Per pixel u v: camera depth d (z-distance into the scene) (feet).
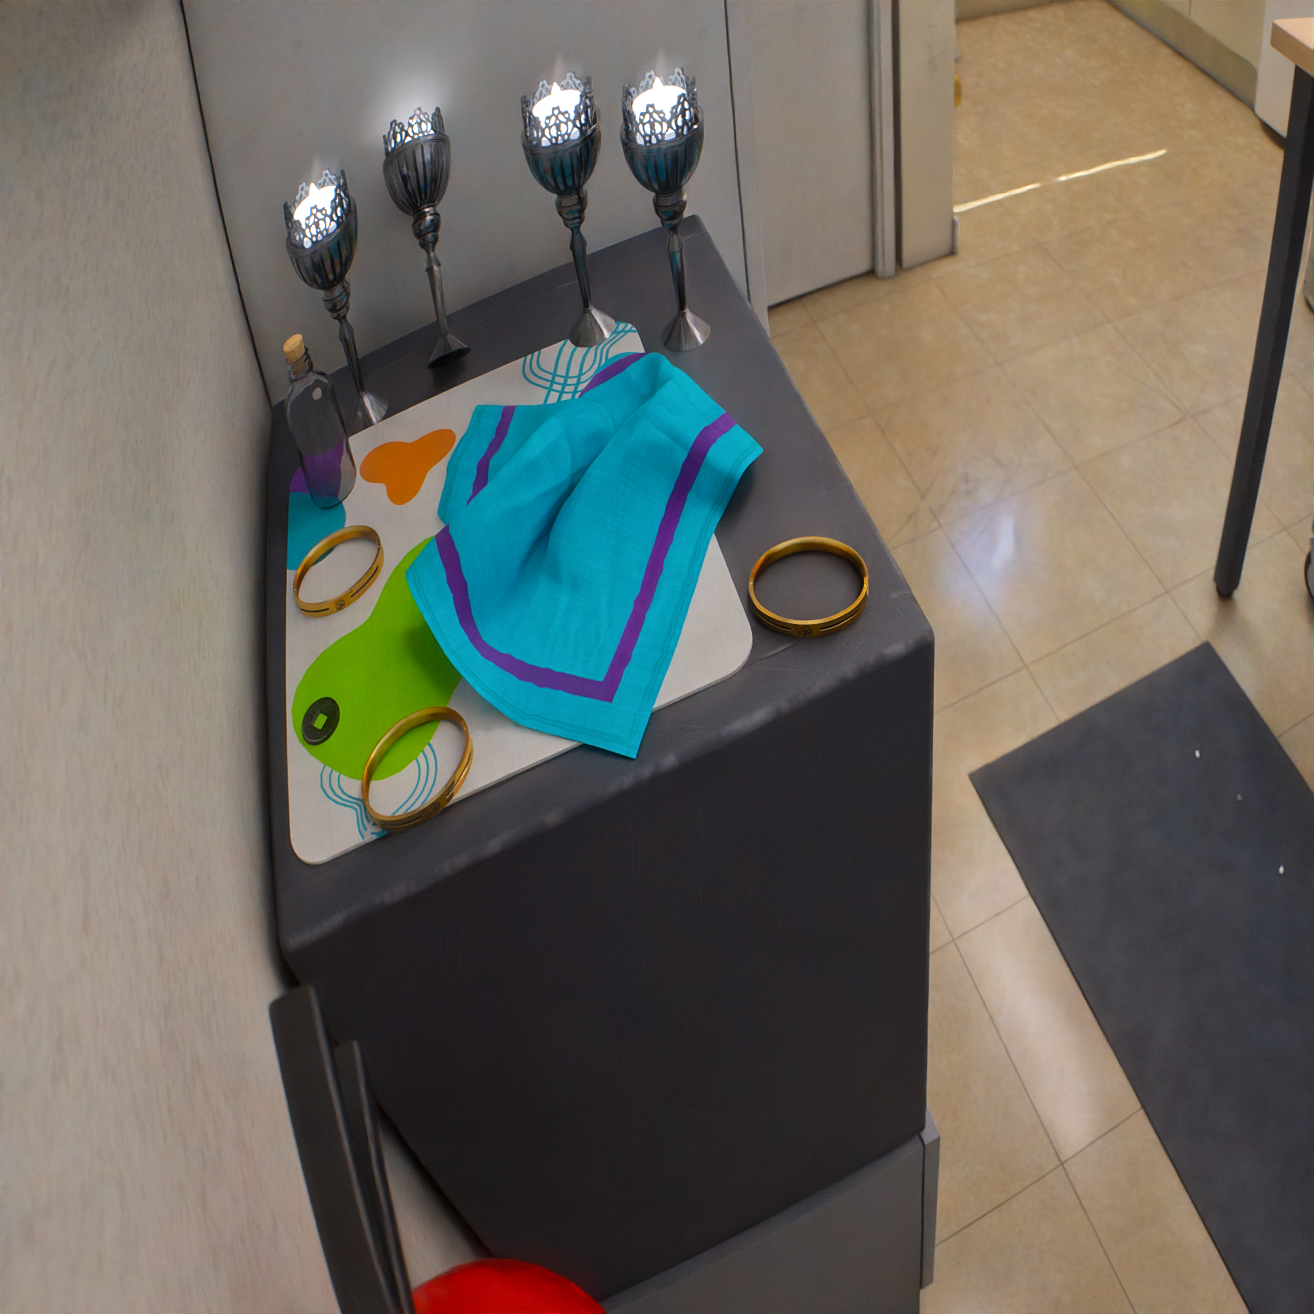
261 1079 1.373
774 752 1.902
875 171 8.121
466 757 1.757
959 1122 4.739
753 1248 2.996
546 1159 2.275
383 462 2.268
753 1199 2.877
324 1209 0.881
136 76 1.491
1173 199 9.461
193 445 1.770
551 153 2.135
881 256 8.548
